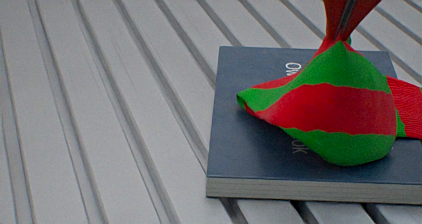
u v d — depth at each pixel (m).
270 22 0.724
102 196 0.476
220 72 0.593
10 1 0.759
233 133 0.513
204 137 0.539
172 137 0.538
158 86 0.607
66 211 0.462
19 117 0.559
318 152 0.465
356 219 0.460
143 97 0.589
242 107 0.542
